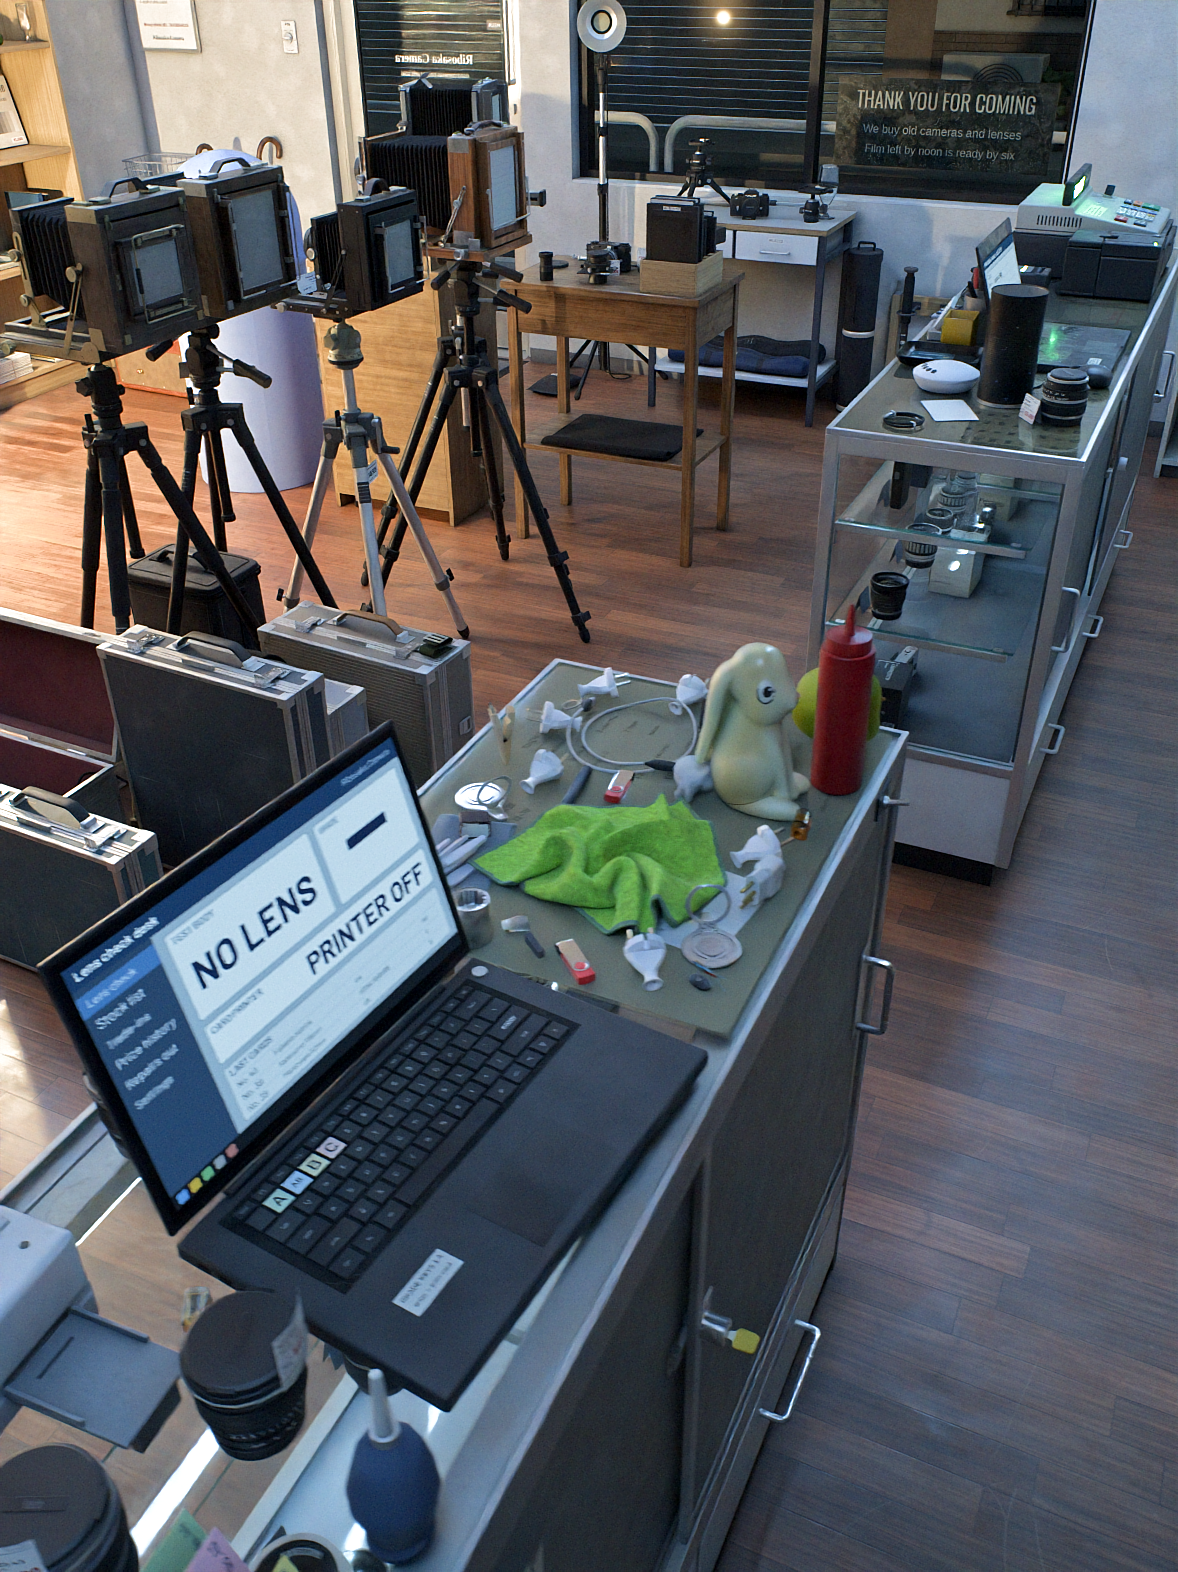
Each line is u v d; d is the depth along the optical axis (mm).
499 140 3246
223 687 2527
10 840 2433
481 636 3818
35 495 4783
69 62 5882
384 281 2949
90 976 887
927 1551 1692
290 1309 833
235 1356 806
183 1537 726
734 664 1349
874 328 5255
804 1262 1760
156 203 2499
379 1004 1110
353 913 1082
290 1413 826
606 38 5043
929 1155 2224
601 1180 994
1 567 4263
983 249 2693
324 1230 957
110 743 2854
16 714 2954
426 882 1152
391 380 4312
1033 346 2478
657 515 4551
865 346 5261
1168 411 4658
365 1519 754
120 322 2494
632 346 5736
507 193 3320
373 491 4561
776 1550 1696
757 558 4244
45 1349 871
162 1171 939
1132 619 3854
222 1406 792
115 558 2796
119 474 2831
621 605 3974
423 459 3639
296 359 4618
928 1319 1968
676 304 3773
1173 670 3598
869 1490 1758
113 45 6076
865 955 1677
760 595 4019
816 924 1313
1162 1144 2237
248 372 2902
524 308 3412
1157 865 2878
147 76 6207
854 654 1359
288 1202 978
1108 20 4550
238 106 6086
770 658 1336
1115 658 3659
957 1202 2143
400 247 2976
